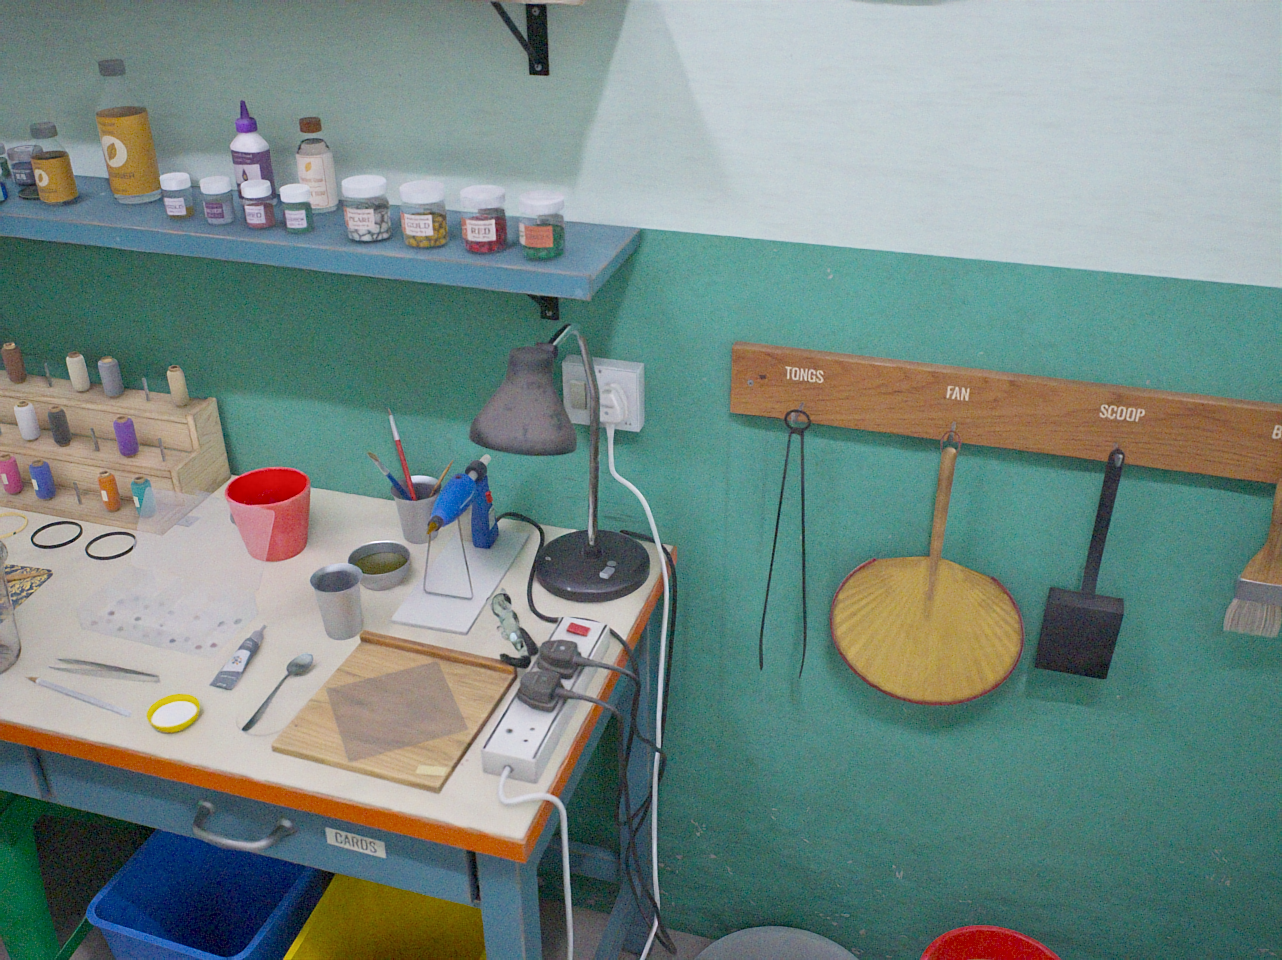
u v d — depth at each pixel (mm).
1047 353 1403
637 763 1807
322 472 1804
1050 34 1245
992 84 1284
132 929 1669
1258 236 1279
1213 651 1521
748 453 1580
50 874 2167
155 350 1786
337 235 1455
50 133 1519
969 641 1554
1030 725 1653
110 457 1756
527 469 1694
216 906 1945
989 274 1379
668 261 1485
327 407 1744
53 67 1608
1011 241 1355
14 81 1636
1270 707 1535
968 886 1822
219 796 1367
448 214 1522
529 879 1318
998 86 1283
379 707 1373
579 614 1543
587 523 1708
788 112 1359
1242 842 1643
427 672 1425
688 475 1622
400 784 1286
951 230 1368
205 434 1768
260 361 1740
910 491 1538
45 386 1826
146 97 1588
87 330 1806
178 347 1771
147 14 1531
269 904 1905
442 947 1830
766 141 1381
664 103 1395
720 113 1381
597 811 1976
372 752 1310
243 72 1531
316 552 1668
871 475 1543
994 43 1265
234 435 1820
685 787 1894
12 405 1828
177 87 1568
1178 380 1374
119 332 1790
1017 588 1559
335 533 1710
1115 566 1505
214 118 1574
